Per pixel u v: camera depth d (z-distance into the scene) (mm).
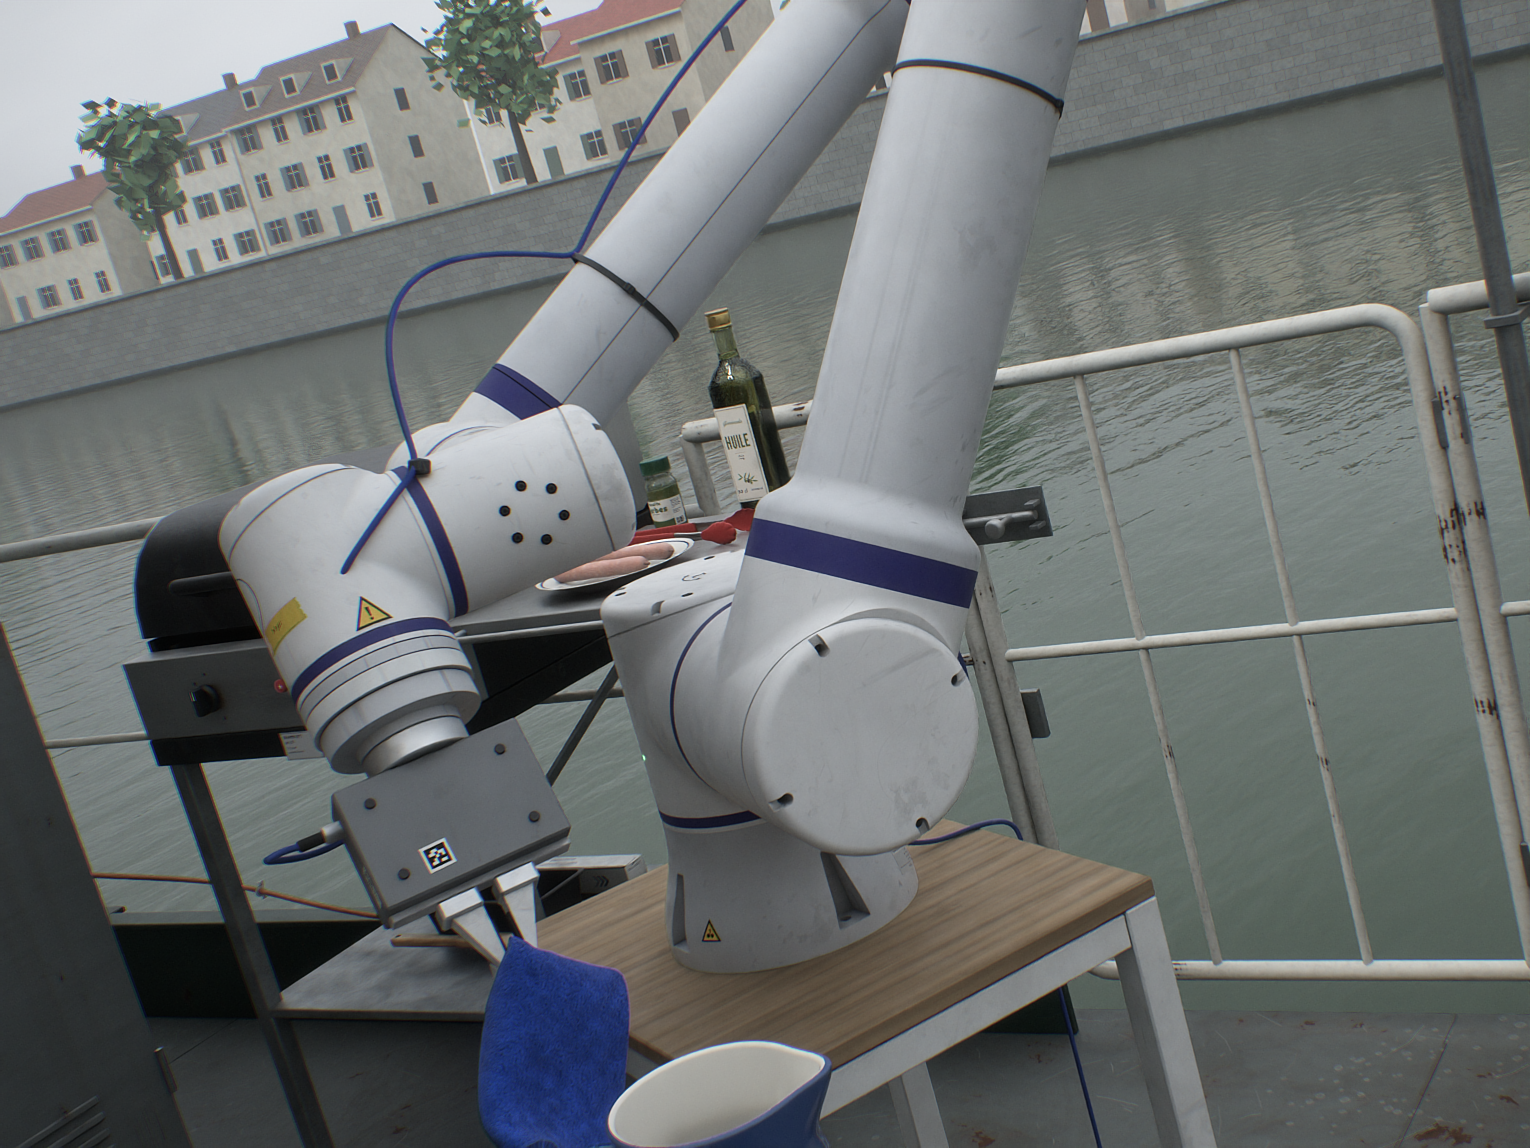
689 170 1354
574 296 1334
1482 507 2277
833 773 1231
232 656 2574
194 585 2558
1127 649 2551
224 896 2753
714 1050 932
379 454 2858
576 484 1188
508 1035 1076
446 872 1095
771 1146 856
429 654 1127
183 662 2624
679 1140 928
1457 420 2252
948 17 1276
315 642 1117
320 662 1114
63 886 2765
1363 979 2534
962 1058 2797
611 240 1347
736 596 1294
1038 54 1280
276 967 3576
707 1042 1336
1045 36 1282
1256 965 2608
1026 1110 2606
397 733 1116
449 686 1127
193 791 2717
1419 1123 2343
